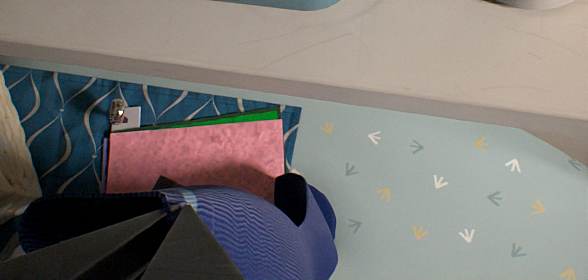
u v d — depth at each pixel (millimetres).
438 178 523
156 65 214
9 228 542
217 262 95
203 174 540
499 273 484
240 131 554
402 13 206
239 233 176
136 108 576
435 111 204
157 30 213
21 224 171
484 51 197
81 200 177
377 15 207
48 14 221
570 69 191
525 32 198
